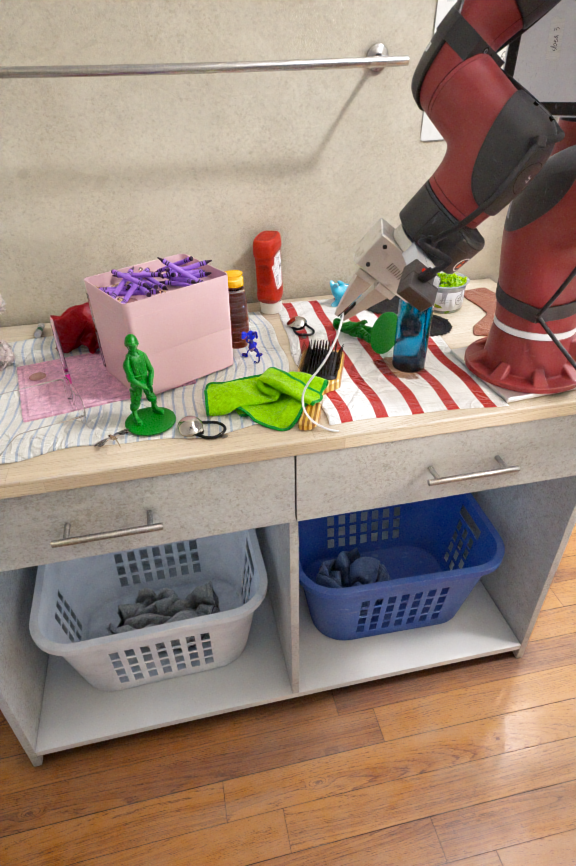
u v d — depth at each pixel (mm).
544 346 954
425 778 1287
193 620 1240
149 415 936
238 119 1109
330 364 1031
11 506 862
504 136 612
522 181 640
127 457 861
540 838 1195
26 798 1270
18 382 1037
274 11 1025
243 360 1100
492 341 1013
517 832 1203
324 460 943
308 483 966
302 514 1006
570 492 1198
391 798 1255
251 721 1394
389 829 1209
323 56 1080
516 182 638
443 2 1071
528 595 1415
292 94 1105
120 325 916
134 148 1100
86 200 1134
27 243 1157
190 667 1403
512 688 1454
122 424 930
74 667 1313
